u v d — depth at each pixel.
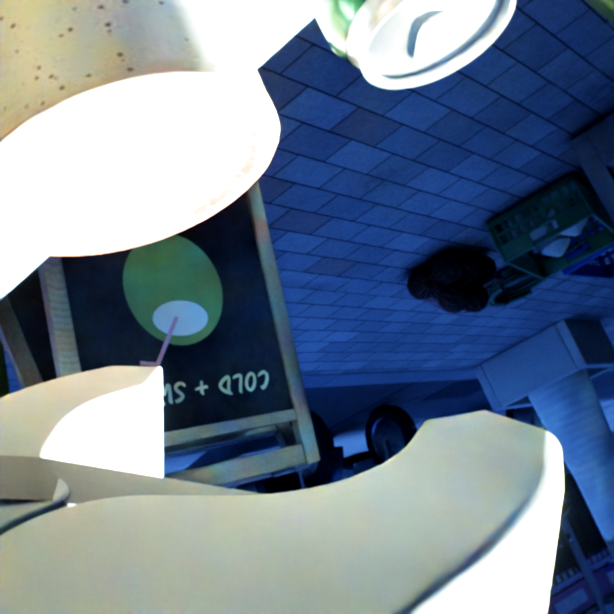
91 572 0.102
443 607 0.103
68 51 0.272
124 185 0.327
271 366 1.465
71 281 1.268
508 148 2.563
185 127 0.307
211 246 1.454
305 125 2.016
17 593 0.098
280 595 0.099
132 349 1.302
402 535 0.112
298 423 1.462
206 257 1.440
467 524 0.116
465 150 2.466
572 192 2.917
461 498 0.123
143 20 0.280
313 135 2.072
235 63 0.298
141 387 0.171
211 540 0.110
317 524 0.114
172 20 0.286
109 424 0.162
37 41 0.275
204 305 1.410
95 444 0.158
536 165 2.765
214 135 0.318
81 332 1.256
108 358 1.272
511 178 2.787
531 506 0.124
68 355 1.226
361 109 2.044
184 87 0.283
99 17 0.276
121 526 0.112
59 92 0.267
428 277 3.179
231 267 1.469
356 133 2.141
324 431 4.539
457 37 0.296
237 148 0.332
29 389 0.163
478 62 2.045
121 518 0.114
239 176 0.352
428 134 2.292
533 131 2.518
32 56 0.273
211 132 0.316
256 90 0.300
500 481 0.131
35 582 0.100
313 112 1.977
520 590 0.122
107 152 0.303
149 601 0.097
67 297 1.251
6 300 1.402
